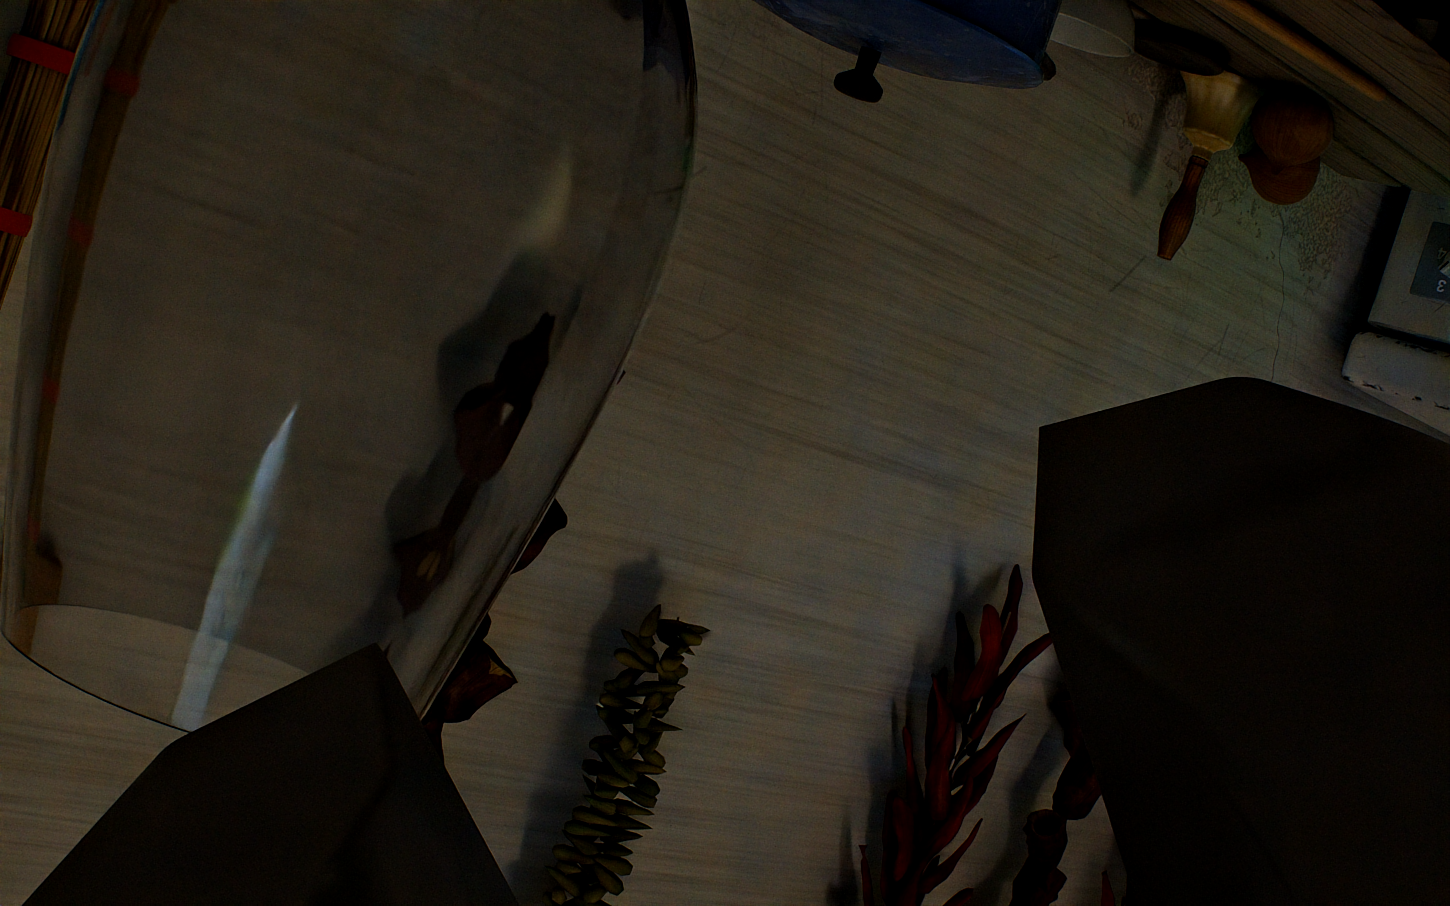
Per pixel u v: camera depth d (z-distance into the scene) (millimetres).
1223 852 77
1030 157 1612
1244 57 1530
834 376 1539
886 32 1193
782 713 1598
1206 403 104
